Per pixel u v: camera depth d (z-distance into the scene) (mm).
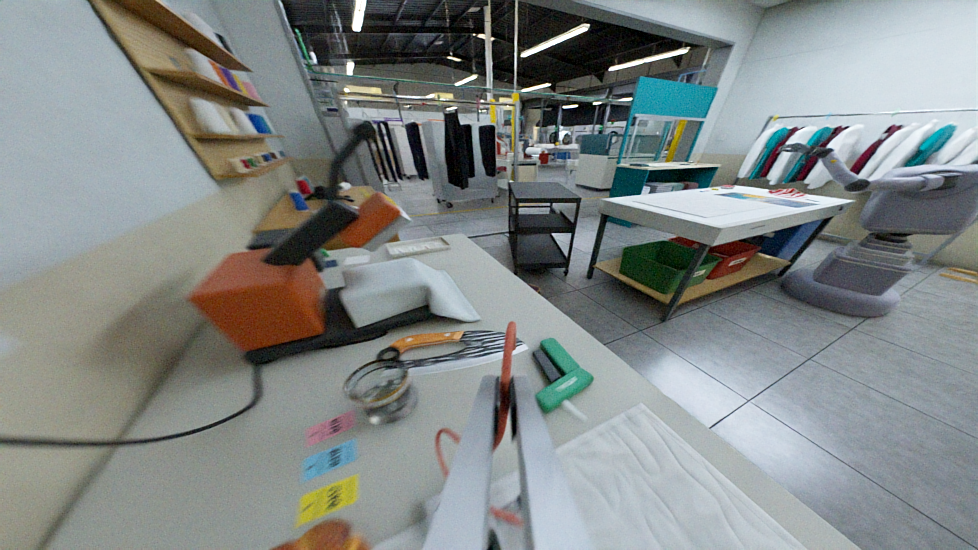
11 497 265
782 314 1854
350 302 509
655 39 12088
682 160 4120
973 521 848
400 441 362
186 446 353
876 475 962
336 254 932
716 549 269
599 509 297
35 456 289
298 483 317
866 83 2710
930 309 1932
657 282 1783
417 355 505
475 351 511
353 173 3686
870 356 1498
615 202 1764
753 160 3236
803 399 1243
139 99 653
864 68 2693
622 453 350
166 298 524
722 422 1136
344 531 260
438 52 16662
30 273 339
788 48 3078
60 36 502
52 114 436
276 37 1701
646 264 1805
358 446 356
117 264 453
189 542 270
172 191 651
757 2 3001
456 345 531
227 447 353
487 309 644
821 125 3047
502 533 278
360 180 3774
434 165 4182
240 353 504
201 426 377
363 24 11591
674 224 1465
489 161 2379
